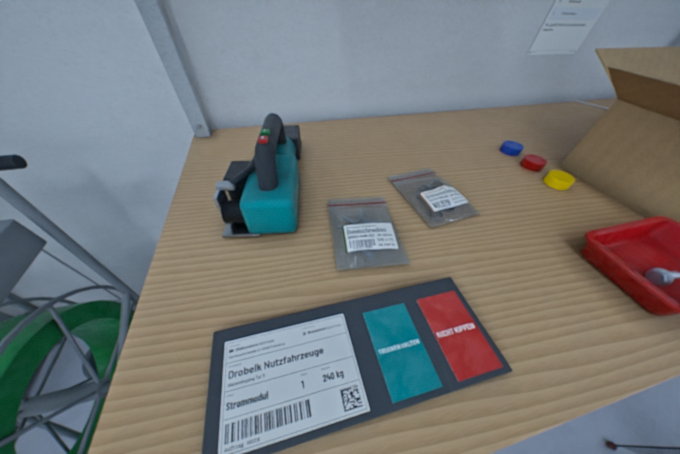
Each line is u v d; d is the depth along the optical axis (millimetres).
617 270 346
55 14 464
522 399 255
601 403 255
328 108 733
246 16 534
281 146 482
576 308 329
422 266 369
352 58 649
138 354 273
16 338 514
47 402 612
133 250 960
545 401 254
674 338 304
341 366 260
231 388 243
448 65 728
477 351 275
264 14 539
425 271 363
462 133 696
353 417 231
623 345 297
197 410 240
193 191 477
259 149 345
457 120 760
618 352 291
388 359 266
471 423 240
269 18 546
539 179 544
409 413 244
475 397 255
